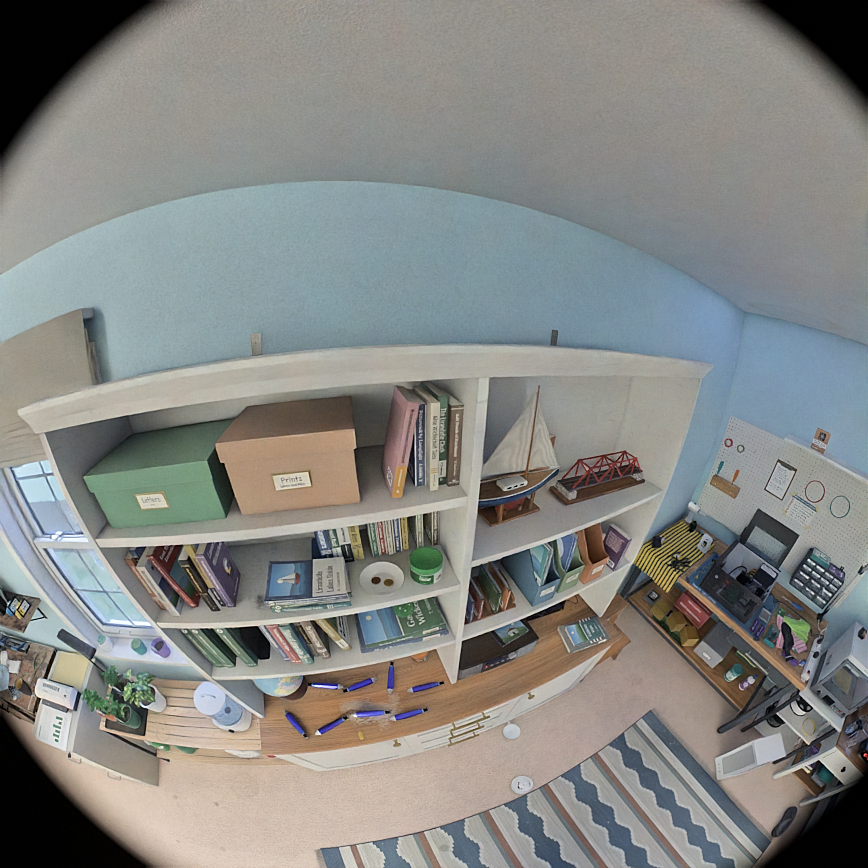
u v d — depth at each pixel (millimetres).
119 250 328
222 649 552
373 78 185
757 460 1382
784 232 304
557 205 611
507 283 737
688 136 201
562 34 103
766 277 607
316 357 345
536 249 723
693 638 1391
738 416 1516
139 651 660
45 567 428
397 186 539
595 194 497
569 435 1005
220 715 609
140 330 430
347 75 172
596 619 1212
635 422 1037
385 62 159
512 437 739
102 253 304
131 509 346
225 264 471
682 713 1095
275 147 300
